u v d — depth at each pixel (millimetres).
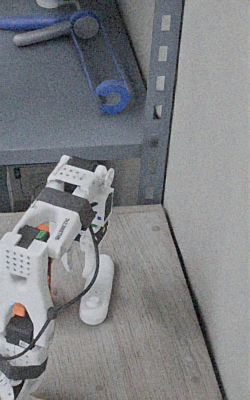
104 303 1415
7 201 2133
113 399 1307
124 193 2008
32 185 2106
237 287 1267
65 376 1333
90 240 1280
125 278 1487
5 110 1633
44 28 1790
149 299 1456
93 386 1322
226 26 1248
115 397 1310
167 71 1508
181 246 1555
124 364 1356
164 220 1595
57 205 1186
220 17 1272
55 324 1406
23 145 1562
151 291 1469
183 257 1546
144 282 1483
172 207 1601
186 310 1444
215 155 1336
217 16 1285
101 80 1719
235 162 1247
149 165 1757
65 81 1710
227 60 1254
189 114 1460
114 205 2130
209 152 1365
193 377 1345
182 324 1421
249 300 1219
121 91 1616
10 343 1207
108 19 1887
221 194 1318
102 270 1464
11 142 1566
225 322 1330
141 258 1523
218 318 1363
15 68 1733
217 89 1307
